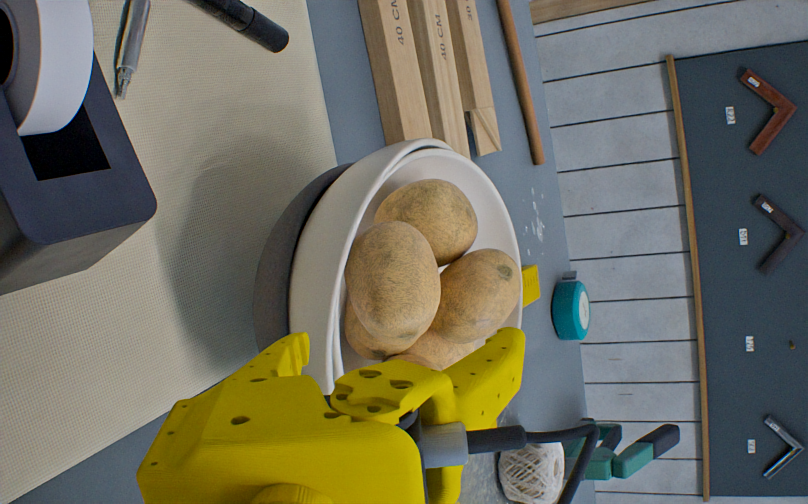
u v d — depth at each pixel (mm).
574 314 798
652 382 1759
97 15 277
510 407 678
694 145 1553
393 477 137
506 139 726
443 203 315
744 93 1467
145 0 290
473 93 611
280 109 390
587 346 1821
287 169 393
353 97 464
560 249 872
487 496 613
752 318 1572
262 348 296
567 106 1699
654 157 1623
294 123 401
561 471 650
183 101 322
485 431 162
